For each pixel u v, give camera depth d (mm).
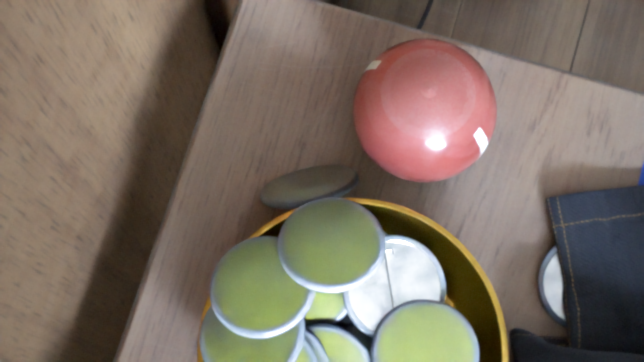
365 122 623
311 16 702
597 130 682
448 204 673
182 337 657
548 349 621
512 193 674
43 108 530
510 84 690
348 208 615
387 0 1515
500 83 690
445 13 1509
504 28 1503
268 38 699
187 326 659
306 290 595
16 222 539
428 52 618
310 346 595
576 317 647
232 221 673
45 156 552
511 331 645
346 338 600
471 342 599
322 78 693
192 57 796
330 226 608
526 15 1507
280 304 593
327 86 691
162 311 661
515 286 661
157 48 697
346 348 599
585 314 647
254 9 704
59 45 526
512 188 674
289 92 691
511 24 1504
